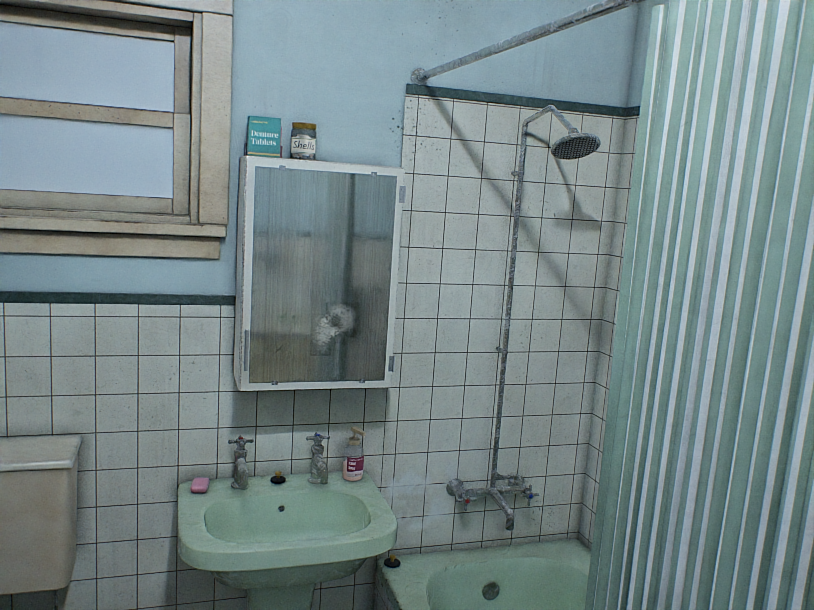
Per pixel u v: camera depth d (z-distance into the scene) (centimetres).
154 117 193.1
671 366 98.8
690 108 97.9
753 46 85.2
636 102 224.9
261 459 213.1
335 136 203.7
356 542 178.7
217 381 205.1
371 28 201.4
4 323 185.9
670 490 99.6
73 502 188.0
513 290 228.2
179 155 196.7
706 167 93.4
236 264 201.7
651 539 102.2
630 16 224.5
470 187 217.7
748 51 86.0
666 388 99.4
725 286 89.4
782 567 79.8
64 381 192.8
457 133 213.5
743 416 85.4
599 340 241.1
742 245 87.3
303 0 194.7
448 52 209.2
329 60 199.5
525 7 213.7
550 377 237.9
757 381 83.7
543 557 238.0
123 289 193.9
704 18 95.4
